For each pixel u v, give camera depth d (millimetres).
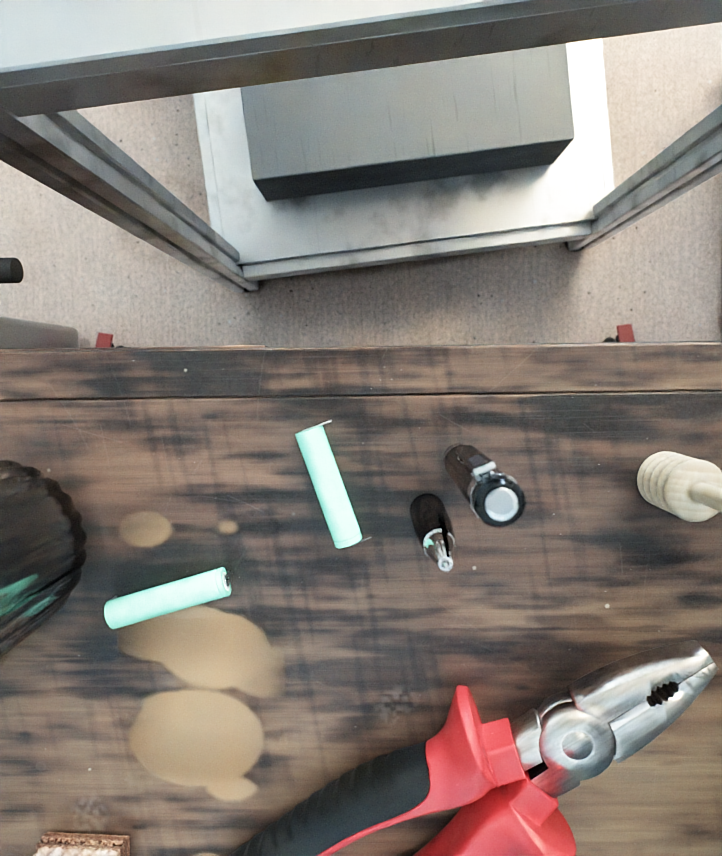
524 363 232
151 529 240
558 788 218
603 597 238
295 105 815
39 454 239
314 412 235
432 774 218
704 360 230
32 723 248
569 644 240
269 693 244
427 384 233
